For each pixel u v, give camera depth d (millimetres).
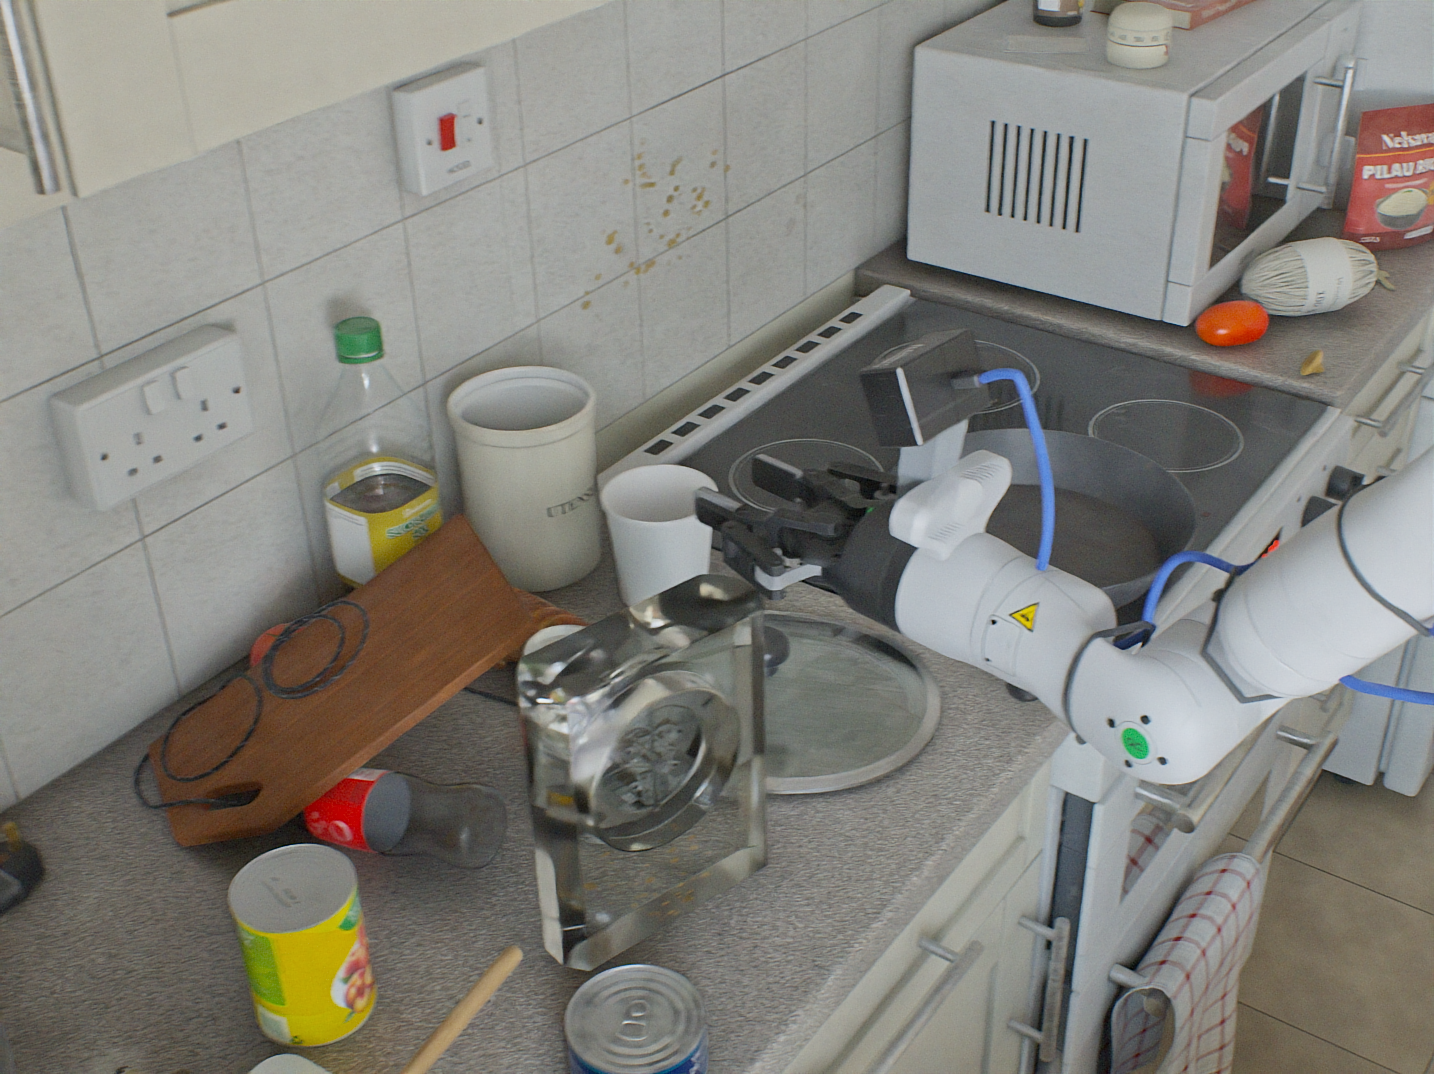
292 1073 1032
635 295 1719
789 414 1784
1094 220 1890
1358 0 2053
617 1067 1005
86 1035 1083
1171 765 875
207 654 1385
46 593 1237
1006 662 951
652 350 1772
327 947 1036
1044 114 1868
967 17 2115
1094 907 1493
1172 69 1833
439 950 1139
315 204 1336
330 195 1346
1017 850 1419
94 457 1194
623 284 1697
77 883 1201
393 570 1319
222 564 1369
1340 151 2017
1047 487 933
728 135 1769
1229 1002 1740
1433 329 2181
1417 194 2051
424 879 1197
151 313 1239
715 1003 1095
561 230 1593
